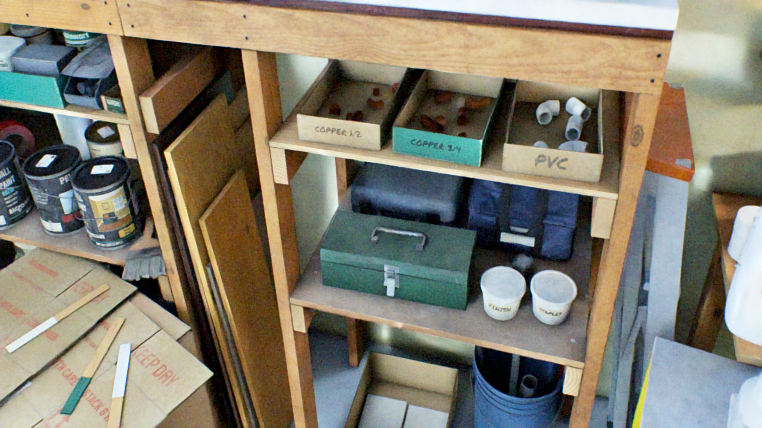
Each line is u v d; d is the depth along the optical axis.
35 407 1.640
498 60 1.250
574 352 1.599
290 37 1.366
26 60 1.682
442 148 1.418
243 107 2.047
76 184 1.881
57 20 1.539
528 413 2.037
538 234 1.813
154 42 1.988
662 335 1.586
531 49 1.219
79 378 1.703
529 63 1.234
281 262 1.721
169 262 1.864
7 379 1.689
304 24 1.341
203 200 1.829
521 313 1.704
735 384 1.436
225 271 1.910
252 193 2.142
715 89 1.757
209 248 1.840
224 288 1.911
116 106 1.650
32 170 1.952
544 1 1.170
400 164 1.446
